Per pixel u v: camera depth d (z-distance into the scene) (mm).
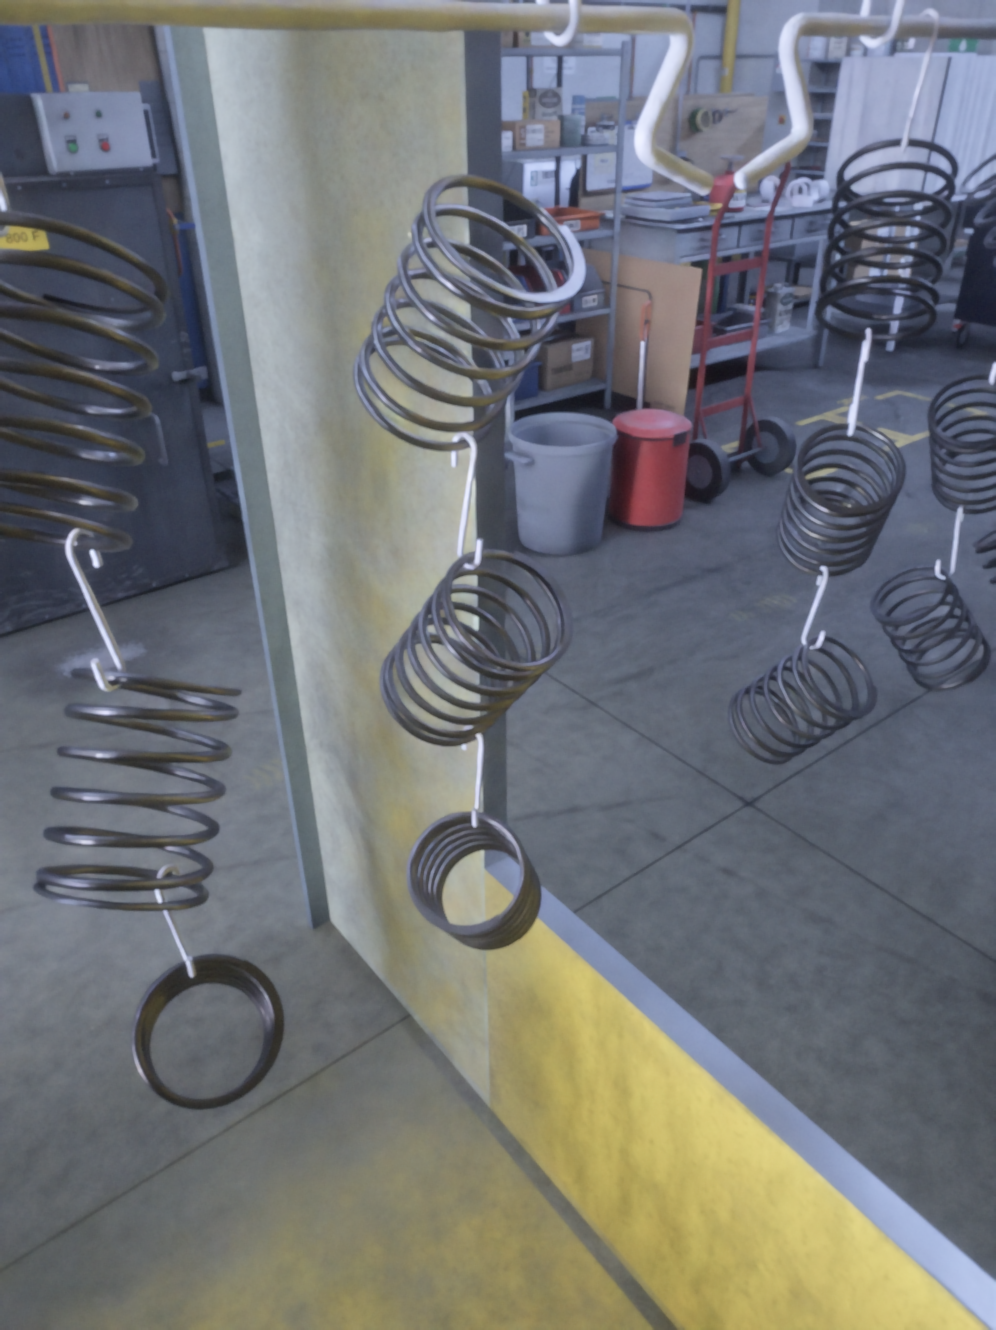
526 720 2697
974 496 4066
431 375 1080
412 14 392
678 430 3603
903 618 929
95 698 2805
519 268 4870
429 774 1434
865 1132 1651
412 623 569
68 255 2776
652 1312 1415
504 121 4243
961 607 944
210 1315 1415
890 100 5521
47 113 2646
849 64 5620
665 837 2285
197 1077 1749
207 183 1305
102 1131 1662
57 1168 1606
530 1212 1539
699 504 4012
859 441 740
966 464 842
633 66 8437
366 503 1305
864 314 695
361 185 1064
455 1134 1653
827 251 663
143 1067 508
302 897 2127
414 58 924
